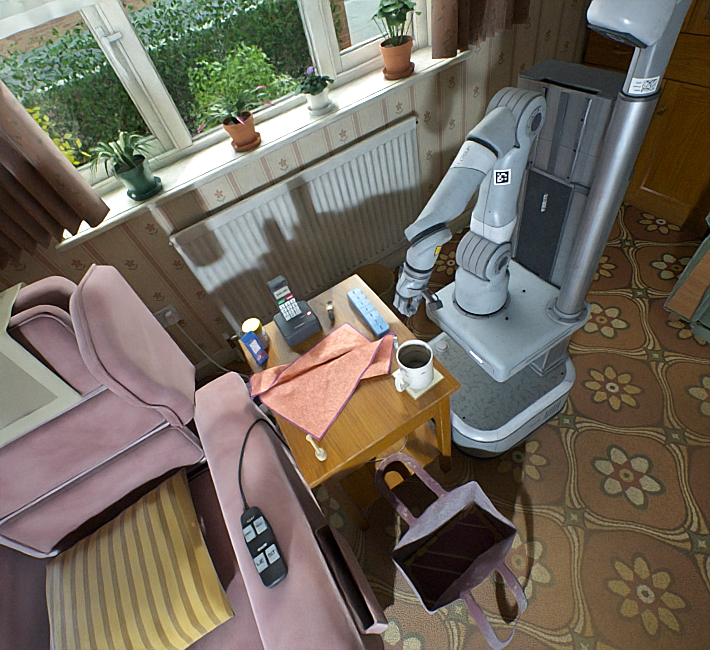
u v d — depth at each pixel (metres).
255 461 0.882
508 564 1.178
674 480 1.223
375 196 1.685
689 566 1.088
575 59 1.858
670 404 1.367
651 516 1.178
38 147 0.997
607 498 1.231
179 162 1.436
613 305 1.667
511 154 0.724
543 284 1.017
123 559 0.851
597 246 0.762
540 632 1.067
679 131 1.638
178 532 0.883
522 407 1.224
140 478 0.977
